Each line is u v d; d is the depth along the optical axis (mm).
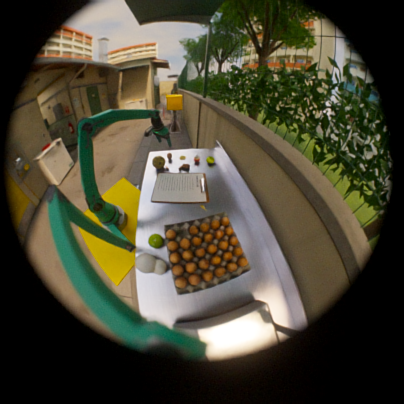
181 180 657
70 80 1217
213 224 411
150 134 3103
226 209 526
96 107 3132
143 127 3569
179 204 535
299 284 149
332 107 350
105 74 2775
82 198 1200
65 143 2293
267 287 212
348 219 100
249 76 813
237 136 678
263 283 231
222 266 293
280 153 352
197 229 394
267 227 379
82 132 220
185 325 102
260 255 334
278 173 381
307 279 131
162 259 322
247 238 404
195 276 248
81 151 235
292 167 301
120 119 341
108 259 314
